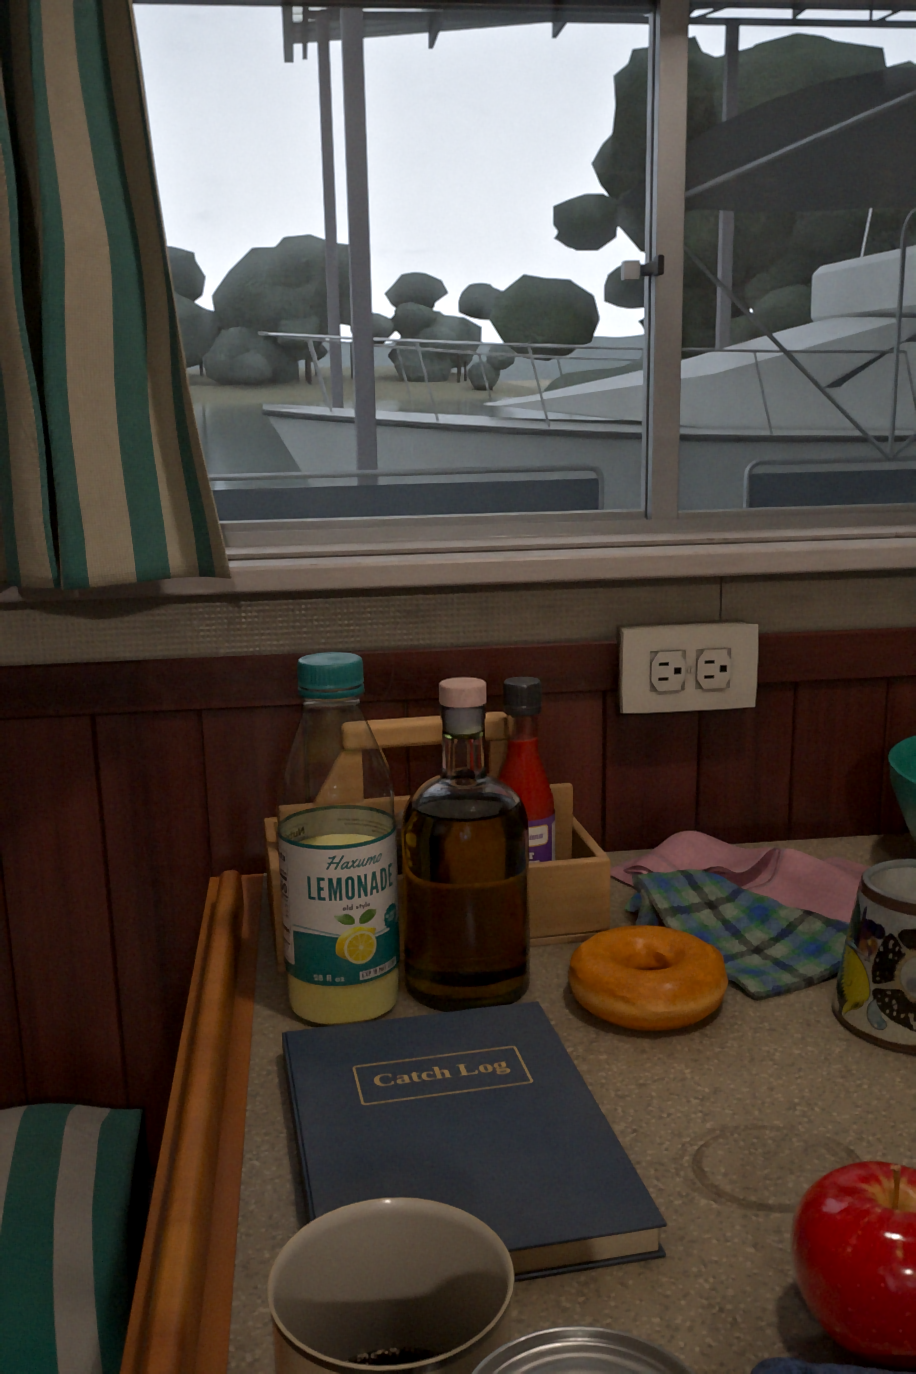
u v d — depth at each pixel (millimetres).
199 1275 553
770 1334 531
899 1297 482
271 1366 519
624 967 786
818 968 845
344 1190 603
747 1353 521
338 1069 709
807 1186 628
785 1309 546
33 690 1002
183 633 1012
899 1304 482
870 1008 759
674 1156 654
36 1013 1071
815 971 842
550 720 1068
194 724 1030
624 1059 749
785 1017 794
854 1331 493
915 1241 488
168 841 1051
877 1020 755
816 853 1067
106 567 874
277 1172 647
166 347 897
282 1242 594
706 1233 595
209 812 1049
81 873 1048
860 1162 540
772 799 1111
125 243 866
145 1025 1086
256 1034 785
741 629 1037
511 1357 379
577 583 1043
